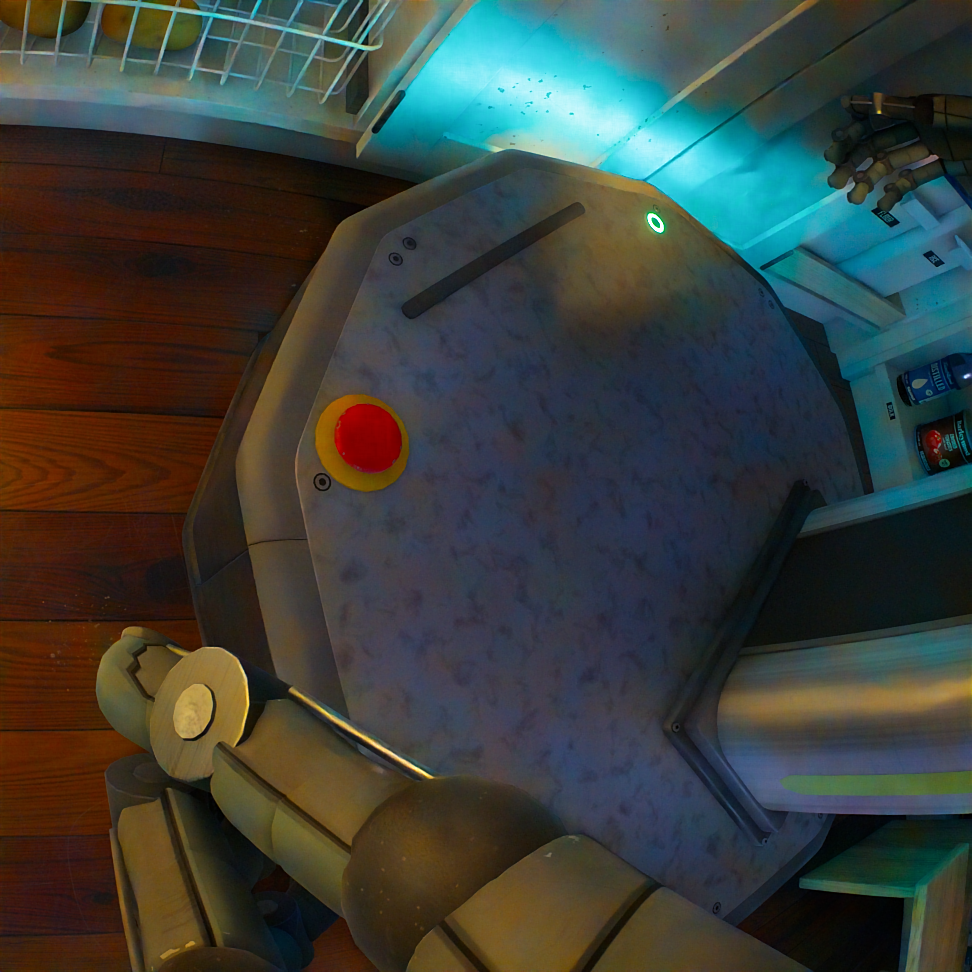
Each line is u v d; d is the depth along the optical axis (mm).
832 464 566
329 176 653
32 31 343
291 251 610
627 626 383
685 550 425
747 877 396
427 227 372
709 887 375
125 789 93
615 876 56
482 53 441
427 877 57
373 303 341
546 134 557
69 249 486
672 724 376
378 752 80
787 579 435
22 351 450
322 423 308
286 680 282
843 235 825
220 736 79
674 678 395
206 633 415
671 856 364
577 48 450
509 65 465
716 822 390
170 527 497
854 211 675
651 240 490
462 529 339
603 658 369
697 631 415
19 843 364
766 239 744
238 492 295
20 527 427
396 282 352
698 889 370
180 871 75
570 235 438
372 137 525
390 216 361
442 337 360
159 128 541
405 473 329
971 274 918
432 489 335
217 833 90
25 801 378
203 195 569
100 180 511
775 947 759
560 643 355
